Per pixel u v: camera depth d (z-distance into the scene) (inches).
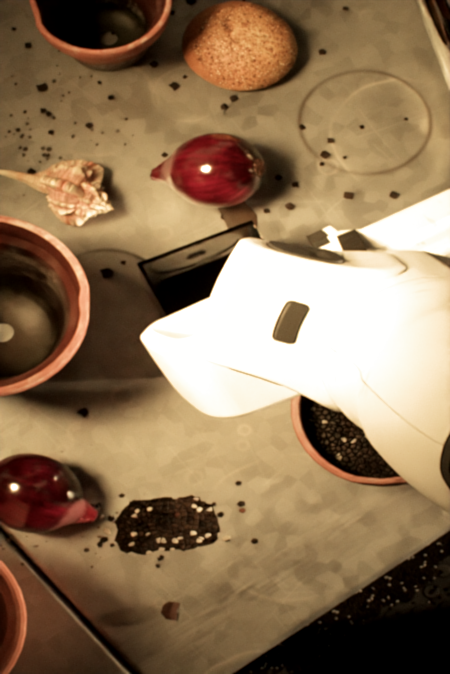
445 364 23.08
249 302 26.72
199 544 40.76
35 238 38.01
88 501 41.03
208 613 40.42
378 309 25.83
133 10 43.09
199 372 29.44
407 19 43.63
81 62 42.69
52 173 42.05
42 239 37.74
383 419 23.88
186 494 41.04
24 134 43.05
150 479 41.13
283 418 41.42
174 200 42.64
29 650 40.27
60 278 38.60
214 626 40.35
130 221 42.53
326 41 43.52
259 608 40.44
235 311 26.78
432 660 74.57
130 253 42.35
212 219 42.52
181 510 40.82
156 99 43.22
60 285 38.99
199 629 40.34
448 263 27.36
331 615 74.95
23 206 42.64
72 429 41.41
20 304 41.84
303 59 43.42
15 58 43.50
